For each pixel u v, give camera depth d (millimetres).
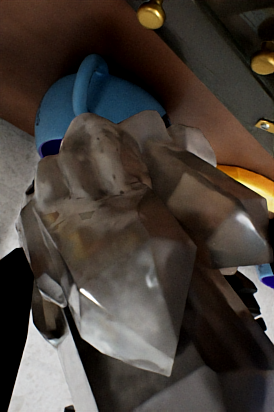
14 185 465
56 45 312
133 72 316
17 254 93
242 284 263
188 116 350
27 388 454
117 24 275
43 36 306
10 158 465
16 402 445
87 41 298
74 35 296
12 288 88
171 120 362
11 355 86
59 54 320
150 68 307
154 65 303
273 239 92
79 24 285
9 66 353
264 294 729
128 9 261
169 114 355
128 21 270
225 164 407
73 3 269
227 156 393
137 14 237
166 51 286
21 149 474
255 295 713
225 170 405
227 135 360
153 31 272
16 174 468
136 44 288
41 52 324
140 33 277
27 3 280
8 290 86
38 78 358
